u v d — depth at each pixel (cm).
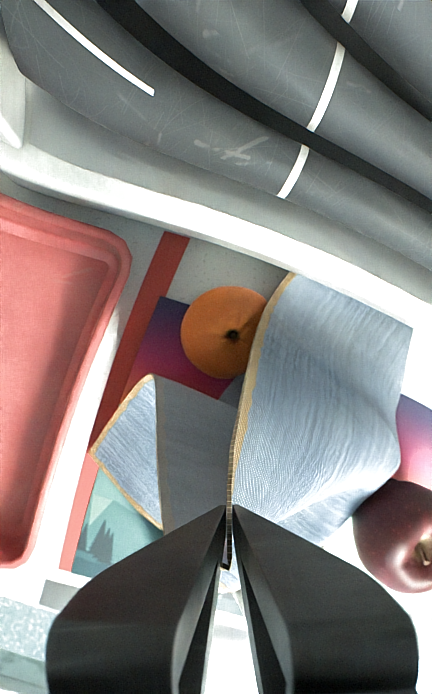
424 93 18.8
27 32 15.1
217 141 17.6
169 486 19.9
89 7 15.1
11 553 33.8
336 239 24.5
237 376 31.5
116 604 8.0
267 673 11.3
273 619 8.7
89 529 37.0
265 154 18.1
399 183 22.7
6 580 118.0
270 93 17.4
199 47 16.4
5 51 16.2
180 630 7.8
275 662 11.4
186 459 22.1
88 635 7.2
